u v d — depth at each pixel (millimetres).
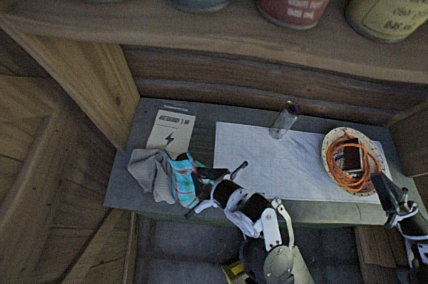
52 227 510
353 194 605
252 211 307
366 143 700
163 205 592
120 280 975
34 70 436
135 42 258
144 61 606
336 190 660
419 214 409
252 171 661
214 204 401
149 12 265
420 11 250
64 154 519
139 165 596
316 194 648
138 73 652
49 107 459
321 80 633
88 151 678
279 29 275
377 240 1182
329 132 691
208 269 1252
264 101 755
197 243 1313
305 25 272
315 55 260
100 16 254
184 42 257
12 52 391
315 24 286
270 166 673
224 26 265
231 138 702
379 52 279
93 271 717
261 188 640
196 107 742
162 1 279
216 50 266
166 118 708
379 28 273
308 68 594
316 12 257
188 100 785
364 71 273
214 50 266
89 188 690
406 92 647
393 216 407
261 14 287
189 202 588
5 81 361
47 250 494
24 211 404
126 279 1003
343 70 276
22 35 258
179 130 693
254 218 301
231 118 736
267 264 284
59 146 498
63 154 515
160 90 734
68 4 257
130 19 256
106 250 822
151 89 731
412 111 731
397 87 630
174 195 574
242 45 256
